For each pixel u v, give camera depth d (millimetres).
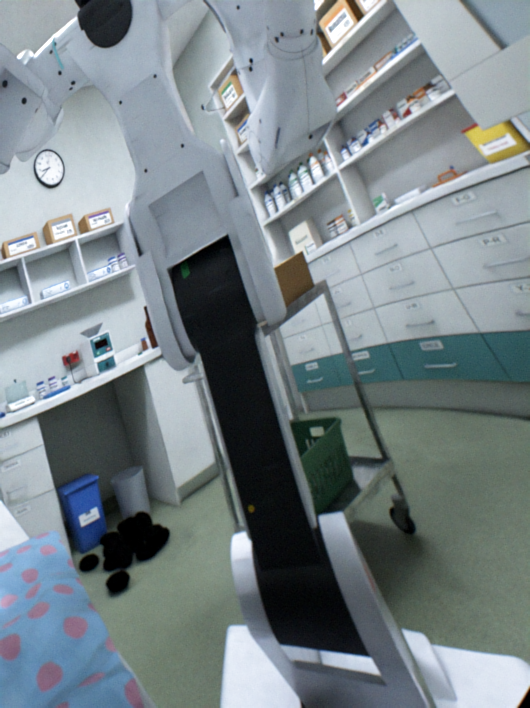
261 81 655
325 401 2631
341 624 471
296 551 517
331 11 2362
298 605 499
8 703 170
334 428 1426
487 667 589
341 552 493
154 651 1336
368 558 1300
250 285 587
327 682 543
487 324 1680
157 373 2761
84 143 4003
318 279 2560
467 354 1759
